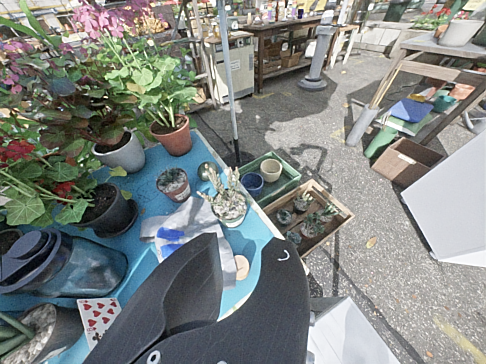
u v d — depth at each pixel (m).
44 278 0.221
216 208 0.371
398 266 0.926
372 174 1.377
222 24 0.763
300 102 2.316
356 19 3.016
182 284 0.086
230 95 1.040
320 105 2.216
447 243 0.836
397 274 0.902
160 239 0.340
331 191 1.302
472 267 0.887
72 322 0.282
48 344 0.240
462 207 0.783
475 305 0.784
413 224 1.074
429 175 0.962
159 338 0.055
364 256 0.978
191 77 0.677
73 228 0.452
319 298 0.438
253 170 1.204
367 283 0.888
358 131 1.473
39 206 0.267
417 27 2.851
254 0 2.384
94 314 0.266
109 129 0.460
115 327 0.059
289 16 2.448
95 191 0.402
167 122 0.538
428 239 0.936
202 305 0.106
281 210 0.897
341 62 3.339
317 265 0.971
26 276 0.212
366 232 1.069
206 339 0.053
